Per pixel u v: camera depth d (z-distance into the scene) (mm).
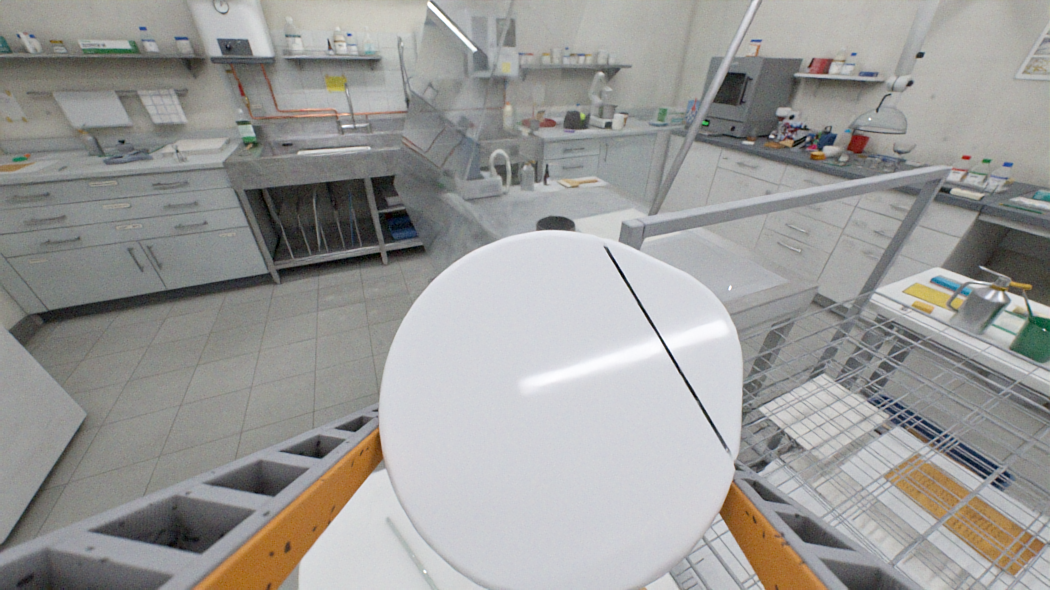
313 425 1720
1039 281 2122
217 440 1646
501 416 81
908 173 803
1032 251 2084
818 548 61
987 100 2157
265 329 2304
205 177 2260
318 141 2881
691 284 84
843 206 2317
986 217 1799
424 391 83
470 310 86
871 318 2306
